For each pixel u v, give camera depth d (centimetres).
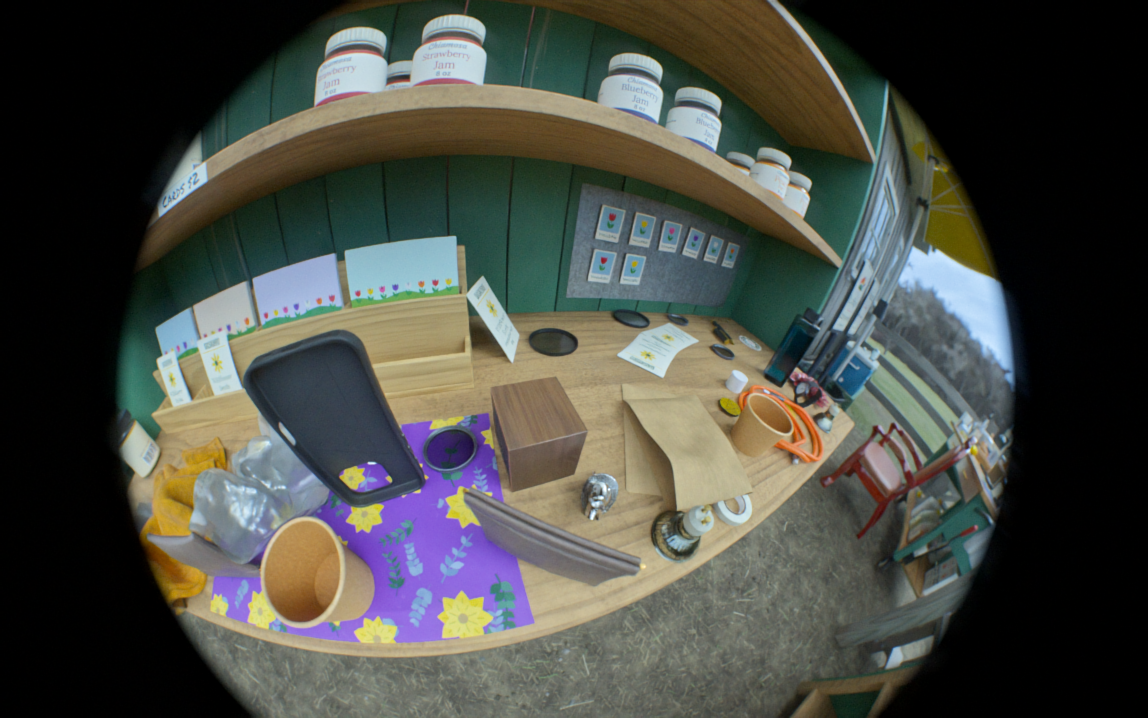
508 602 14.1
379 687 35.1
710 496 19.9
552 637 62.2
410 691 37.9
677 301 57.9
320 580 10.8
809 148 26.9
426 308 26.4
